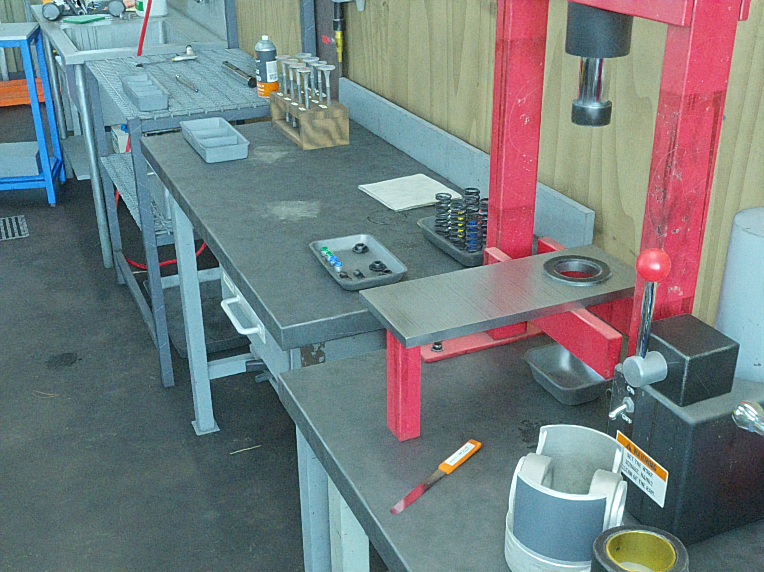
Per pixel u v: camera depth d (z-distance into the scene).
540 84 1.252
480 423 1.217
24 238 4.183
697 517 0.984
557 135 1.738
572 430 0.984
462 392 1.287
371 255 1.716
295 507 2.454
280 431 2.775
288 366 1.591
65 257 3.982
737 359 0.945
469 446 1.156
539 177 1.823
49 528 2.388
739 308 0.965
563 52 1.671
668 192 0.974
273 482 2.552
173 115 2.678
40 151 4.418
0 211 4.501
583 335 1.128
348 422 1.223
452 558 0.987
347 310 1.519
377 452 1.161
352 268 1.663
